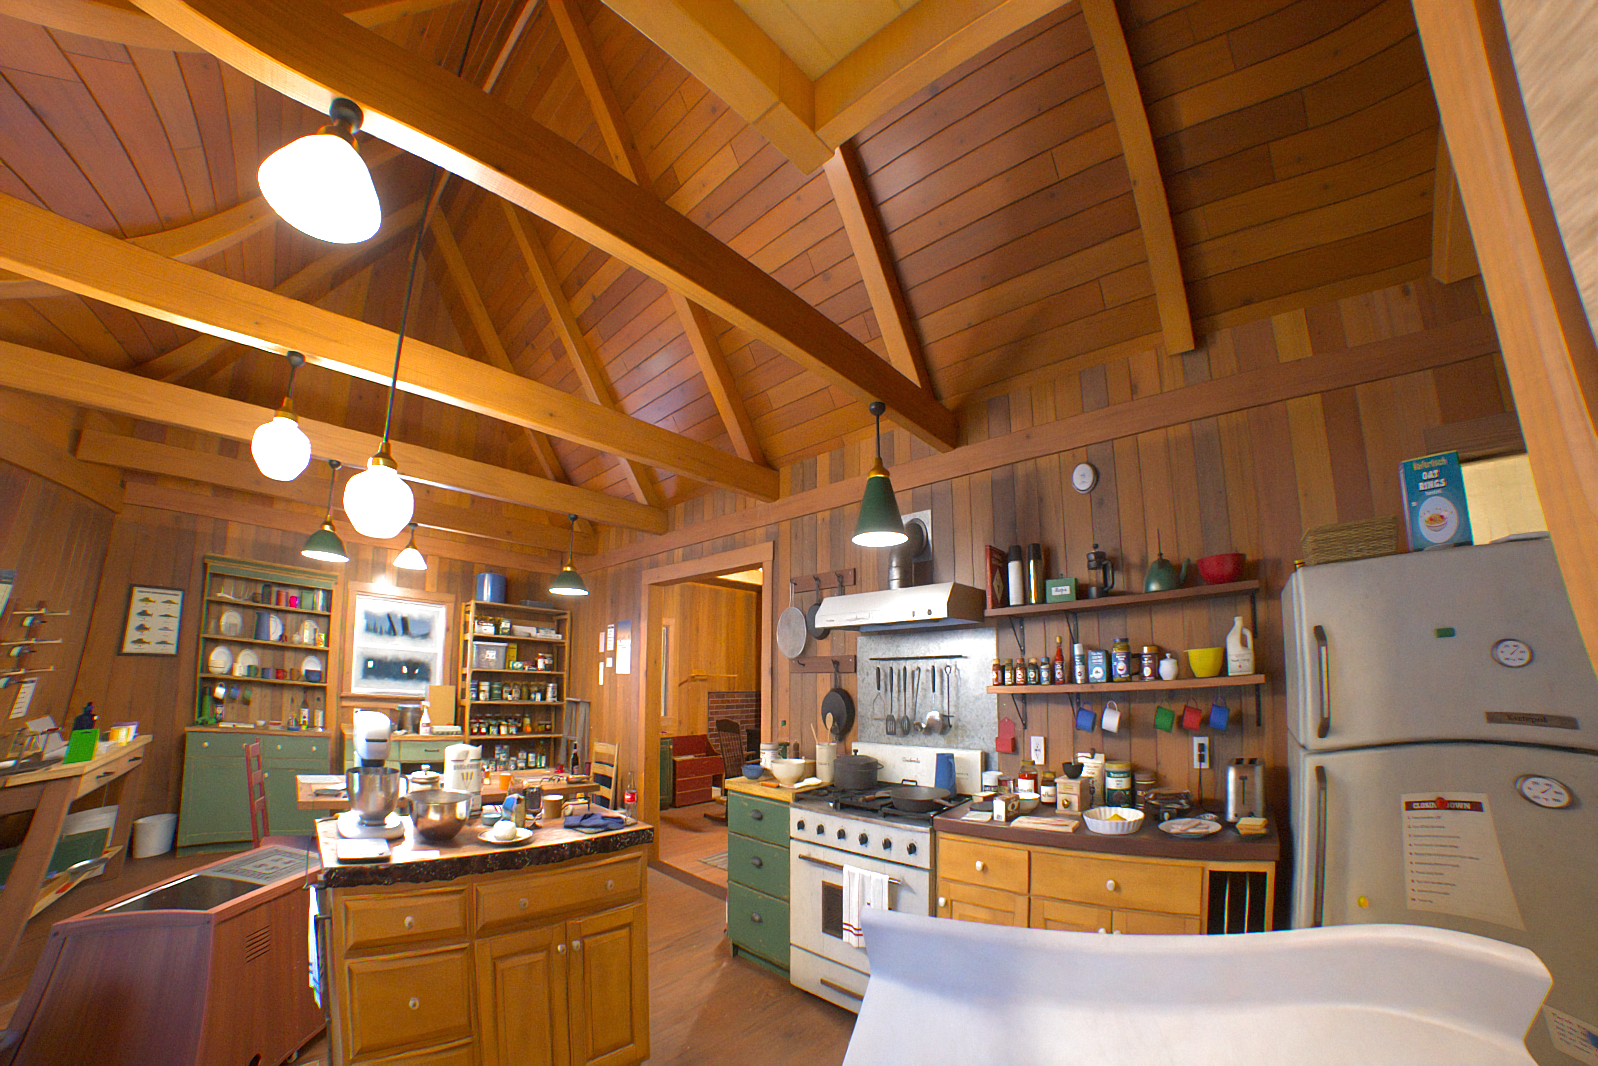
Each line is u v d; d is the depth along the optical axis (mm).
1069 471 2892
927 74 210
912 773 3252
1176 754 2396
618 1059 2004
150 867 3155
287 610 4392
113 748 2758
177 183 2329
